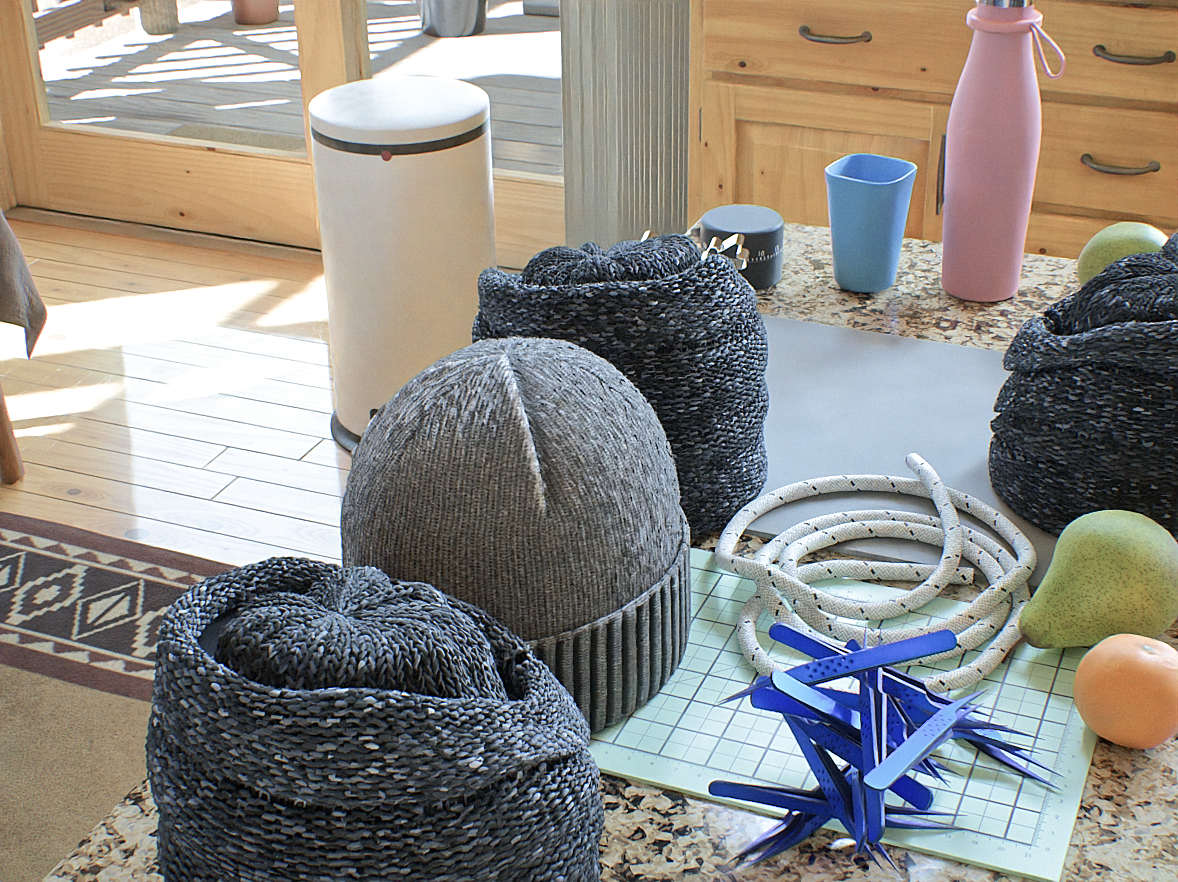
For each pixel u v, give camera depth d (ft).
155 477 10.155
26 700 8.232
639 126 11.040
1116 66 8.278
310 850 2.284
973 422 4.063
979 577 3.493
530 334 3.467
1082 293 3.587
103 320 12.132
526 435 2.862
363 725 2.259
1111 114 8.384
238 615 2.540
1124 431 3.438
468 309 10.101
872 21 8.628
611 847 2.821
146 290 12.582
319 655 2.337
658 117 11.067
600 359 3.107
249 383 11.223
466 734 2.328
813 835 2.840
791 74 8.904
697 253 3.618
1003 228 4.586
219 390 11.141
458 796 2.354
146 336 11.885
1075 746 3.017
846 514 3.637
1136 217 8.623
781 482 3.828
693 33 9.082
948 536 3.505
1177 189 8.419
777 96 8.985
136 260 13.091
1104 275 3.557
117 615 8.851
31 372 11.417
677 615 3.146
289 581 2.692
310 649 2.339
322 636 2.371
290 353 11.615
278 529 9.620
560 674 2.958
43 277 12.834
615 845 2.826
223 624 2.638
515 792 2.379
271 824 2.292
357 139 9.516
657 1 10.717
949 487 3.798
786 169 9.146
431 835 2.306
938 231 8.970
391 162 9.540
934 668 3.223
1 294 7.671
